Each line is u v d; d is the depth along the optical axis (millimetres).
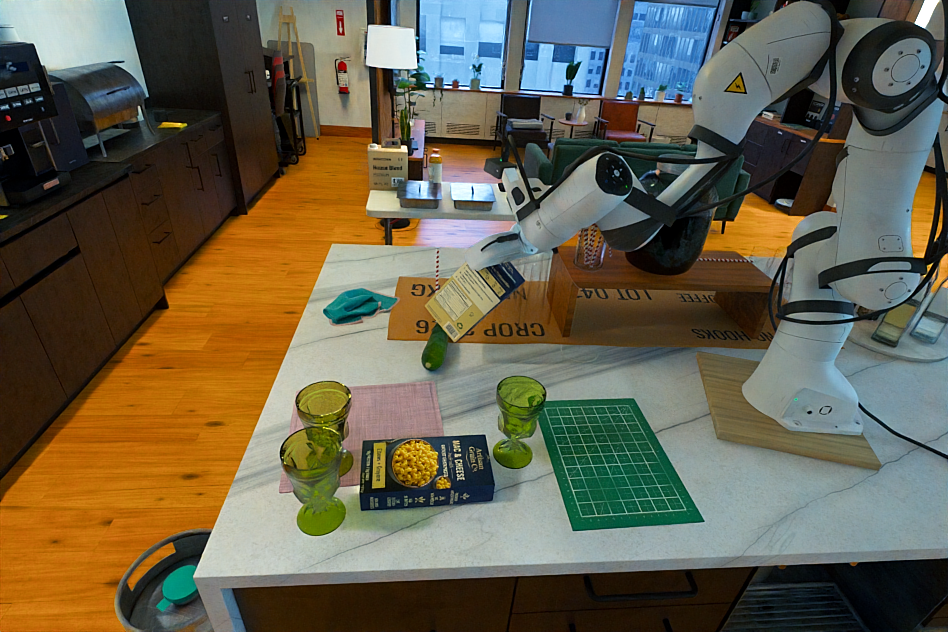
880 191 780
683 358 1206
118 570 1753
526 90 7514
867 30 672
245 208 4586
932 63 646
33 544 1812
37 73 2116
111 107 2857
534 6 6906
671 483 869
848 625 1081
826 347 928
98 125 2806
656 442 952
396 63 3823
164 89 4030
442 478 789
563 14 6985
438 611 812
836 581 1181
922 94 713
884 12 4711
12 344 1993
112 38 3576
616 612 861
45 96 2162
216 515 1963
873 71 655
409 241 4365
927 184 7517
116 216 2646
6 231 1922
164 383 2592
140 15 3761
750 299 1307
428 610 808
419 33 7009
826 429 983
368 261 1536
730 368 1153
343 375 1062
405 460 810
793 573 1199
